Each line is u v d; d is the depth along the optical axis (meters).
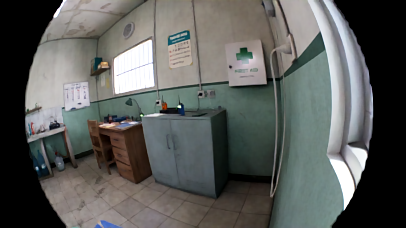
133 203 1.310
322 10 0.106
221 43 1.514
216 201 1.350
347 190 0.054
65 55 1.990
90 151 2.734
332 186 0.097
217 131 1.390
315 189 0.160
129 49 2.251
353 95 0.098
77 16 1.385
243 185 1.564
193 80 1.748
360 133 0.091
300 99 0.380
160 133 1.545
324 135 0.168
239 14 1.346
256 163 1.549
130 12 2.113
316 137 0.213
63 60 1.967
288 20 0.330
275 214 0.643
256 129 1.500
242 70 1.323
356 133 0.098
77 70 2.400
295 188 0.329
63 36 1.685
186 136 1.394
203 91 1.700
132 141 1.738
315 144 0.215
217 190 1.409
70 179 1.483
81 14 1.413
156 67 1.978
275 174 1.454
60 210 0.613
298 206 0.233
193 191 1.523
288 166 0.579
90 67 2.733
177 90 1.874
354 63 0.085
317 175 0.171
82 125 2.596
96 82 2.940
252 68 1.276
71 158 1.875
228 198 1.373
